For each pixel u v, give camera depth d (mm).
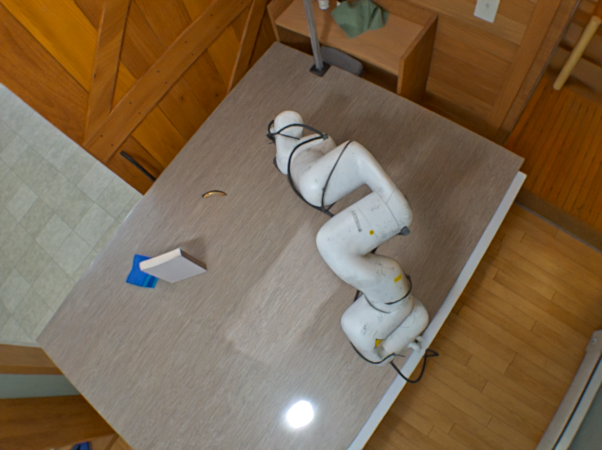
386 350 804
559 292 1828
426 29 1286
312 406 1072
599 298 1781
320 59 1400
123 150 1323
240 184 1341
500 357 1779
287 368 1117
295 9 1504
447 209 1200
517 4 1075
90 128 1145
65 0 878
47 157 2642
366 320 728
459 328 1855
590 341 1696
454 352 1822
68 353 1235
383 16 1409
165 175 1404
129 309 1253
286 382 1105
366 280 641
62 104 1035
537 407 1673
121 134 1261
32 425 1419
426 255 1163
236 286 1223
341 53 1788
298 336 1143
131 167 1398
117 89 1168
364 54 1374
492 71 1374
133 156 1378
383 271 655
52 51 926
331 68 1448
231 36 1460
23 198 2557
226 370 1141
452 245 1161
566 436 1456
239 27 1468
